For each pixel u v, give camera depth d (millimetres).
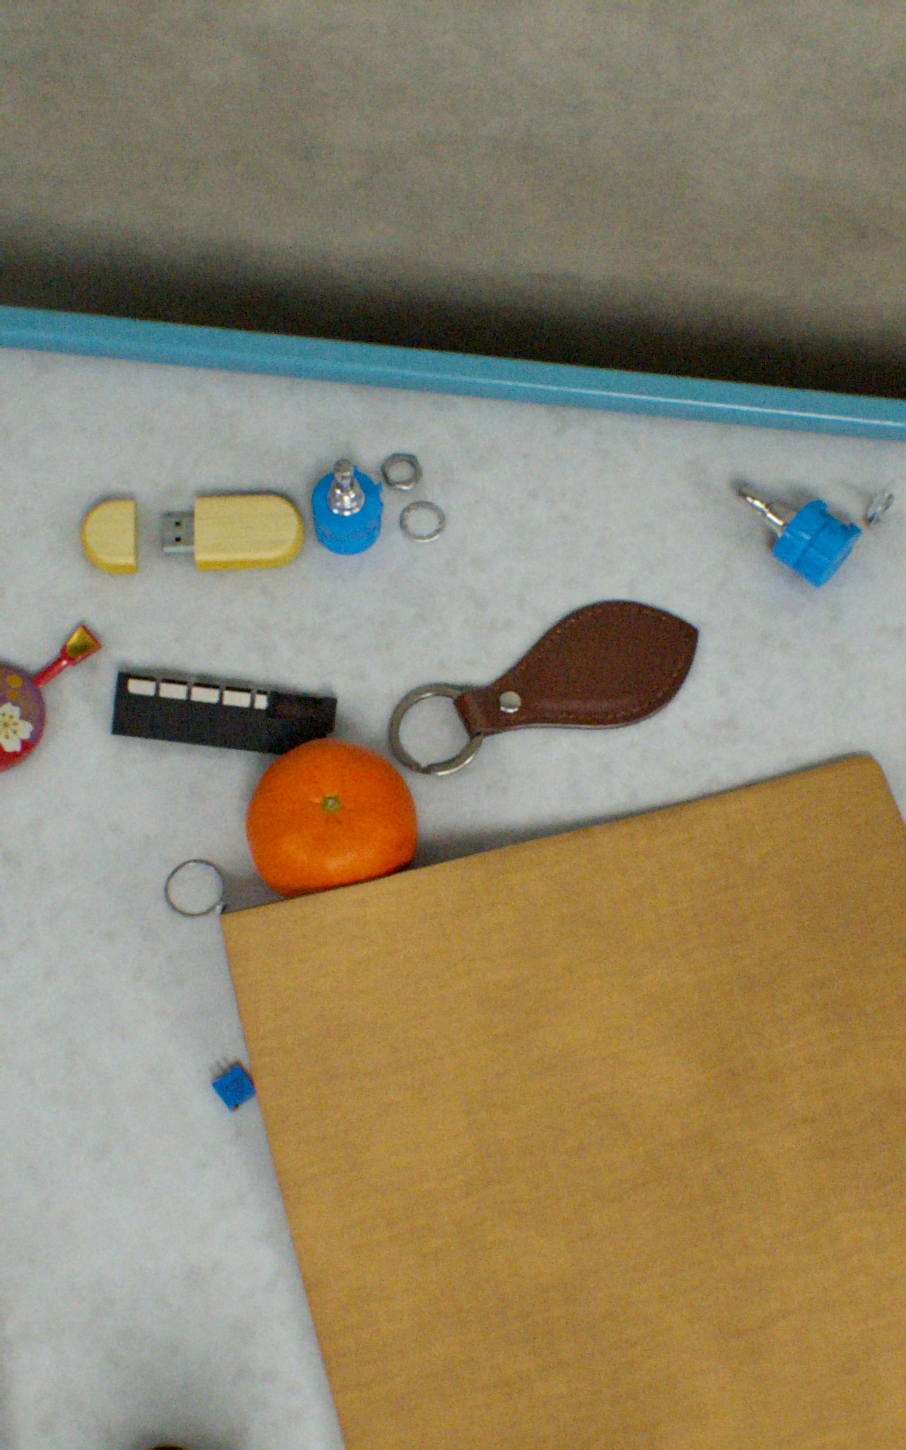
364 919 692
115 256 944
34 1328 673
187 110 849
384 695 749
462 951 703
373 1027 693
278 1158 683
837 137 814
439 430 786
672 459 783
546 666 750
